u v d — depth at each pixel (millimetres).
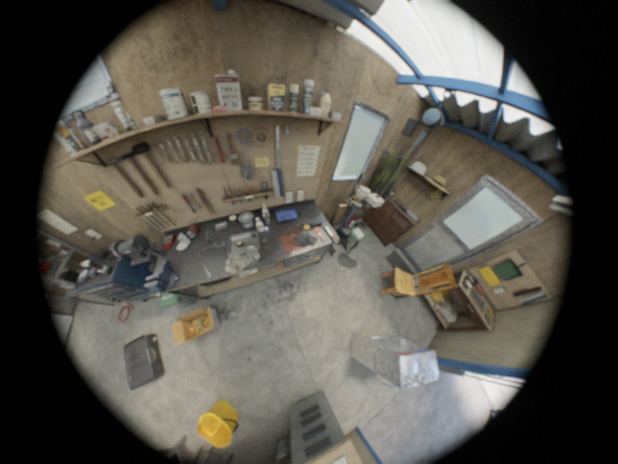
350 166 1297
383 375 544
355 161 1255
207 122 460
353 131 933
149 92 224
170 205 692
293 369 894
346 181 1432
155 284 482
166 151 448
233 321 1129
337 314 1348
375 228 2331
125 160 315
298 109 630
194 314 932
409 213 1728
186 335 802
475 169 762
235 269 790
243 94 454
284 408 611
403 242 2029
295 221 1226
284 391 730
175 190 640
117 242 493
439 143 1049
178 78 255
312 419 432
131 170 382
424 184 1439
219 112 361
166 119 356
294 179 1064
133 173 399
